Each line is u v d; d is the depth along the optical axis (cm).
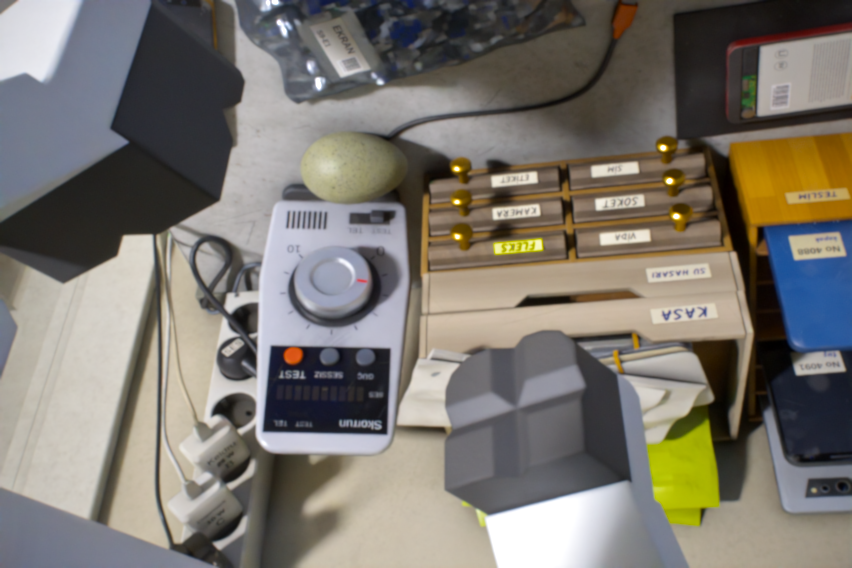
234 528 76.7
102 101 6.3
